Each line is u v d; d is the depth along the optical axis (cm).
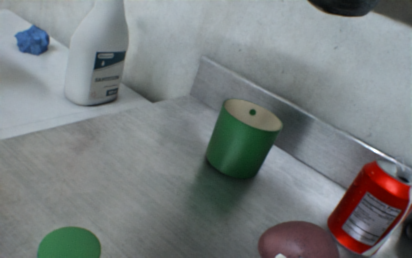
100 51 53.5
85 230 20.9
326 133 52.4
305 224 31.5
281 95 56.3
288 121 55.3
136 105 64.6
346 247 38.8
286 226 31.4
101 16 52.3
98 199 33.4
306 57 52.6
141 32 69.3
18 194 30.6
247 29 56.7
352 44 48.6
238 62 59.1
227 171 44.2
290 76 54.7
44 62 67.4
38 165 34.7
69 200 32.0
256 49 56.7
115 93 61.6
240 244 34.6
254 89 57.2
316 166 54.6
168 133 49.3
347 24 48.4
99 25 52.2
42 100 55.0
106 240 29.5
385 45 46.4
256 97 57.4
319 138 53.2
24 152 35.7
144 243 30.6
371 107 49.3
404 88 46.5
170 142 47.3
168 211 35.3
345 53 49.4
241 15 56.7
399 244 44.5
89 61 53.4
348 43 48.9
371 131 50.1
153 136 47.2
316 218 43.2
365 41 47.6
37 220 28.9
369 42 47.4
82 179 35.1
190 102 61.8
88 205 32.3
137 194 35.9
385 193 35.0
